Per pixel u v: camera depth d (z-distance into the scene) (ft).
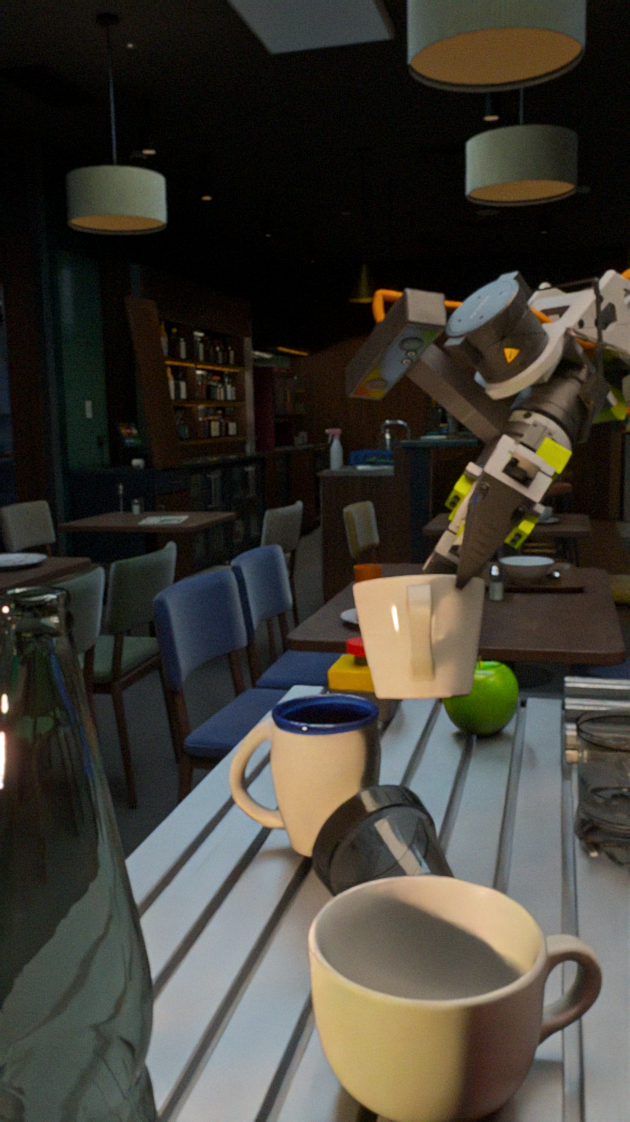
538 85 16.746
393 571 9.854
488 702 3.031
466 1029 1.309
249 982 1.857
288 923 1.997
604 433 34.532
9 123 18.246
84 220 13.927
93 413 21.614
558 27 7.200
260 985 1.781
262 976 1.809
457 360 2.240
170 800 10.077
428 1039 1.309
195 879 2.196
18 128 18.568
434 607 1.992
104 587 15.880
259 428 30.471
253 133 19.217
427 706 3.459
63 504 20.413
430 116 18.361
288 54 15.071
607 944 1.893
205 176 20.822
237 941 1.932
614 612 7.628
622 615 18.690
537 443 2.192
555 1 7.156
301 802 2.224
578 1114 1.490
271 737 2.317
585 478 34.946
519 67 8.119
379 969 1.650
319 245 31.953
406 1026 1.312
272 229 25.178
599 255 33.638
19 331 19.327
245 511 26.329
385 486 18.912
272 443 30.440
